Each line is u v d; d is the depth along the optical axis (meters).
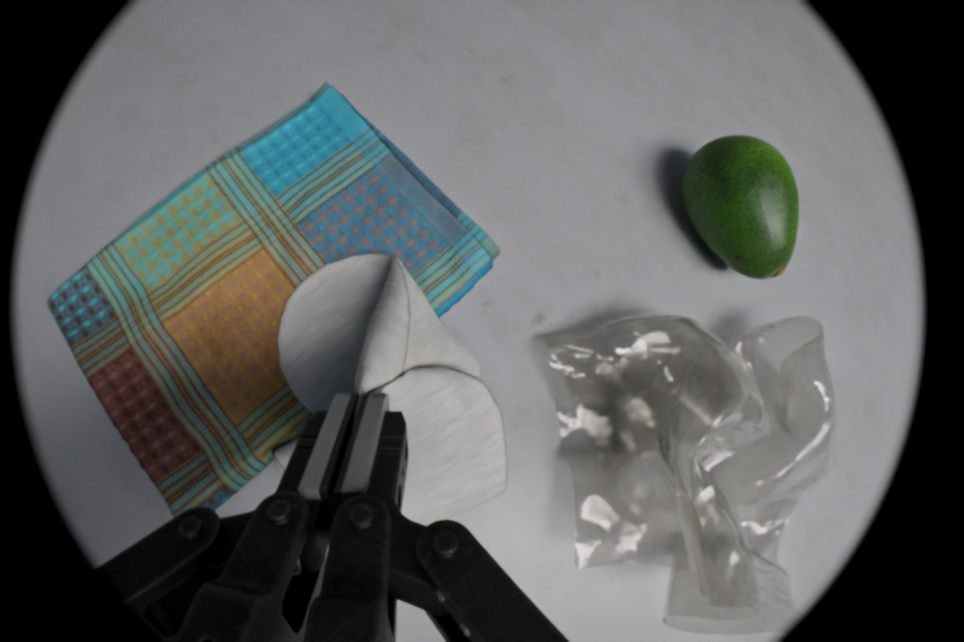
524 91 0.293
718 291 0.271
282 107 0.266
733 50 0.341
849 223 0.308
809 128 0.330
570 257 0.263
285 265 0.227
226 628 0.056
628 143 0.293
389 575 0.078
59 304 0.200
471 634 0.064
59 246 0.223
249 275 0.223
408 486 0.169
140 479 0.199
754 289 0.276
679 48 0.330
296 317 0.216
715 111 0.315
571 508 0.224
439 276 0.230
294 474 0.097
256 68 0.271
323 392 0.205
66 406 0.201
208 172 0.228
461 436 0.172
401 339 0.147
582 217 0.272
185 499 0.185
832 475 0.249
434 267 0.231
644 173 0.288
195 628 0.055
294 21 0.286
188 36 0.273
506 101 0.289
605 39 0.319
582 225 0.270
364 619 0.060
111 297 0.210
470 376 0.174
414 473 0.165
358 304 0.222
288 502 0.084
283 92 0.269
